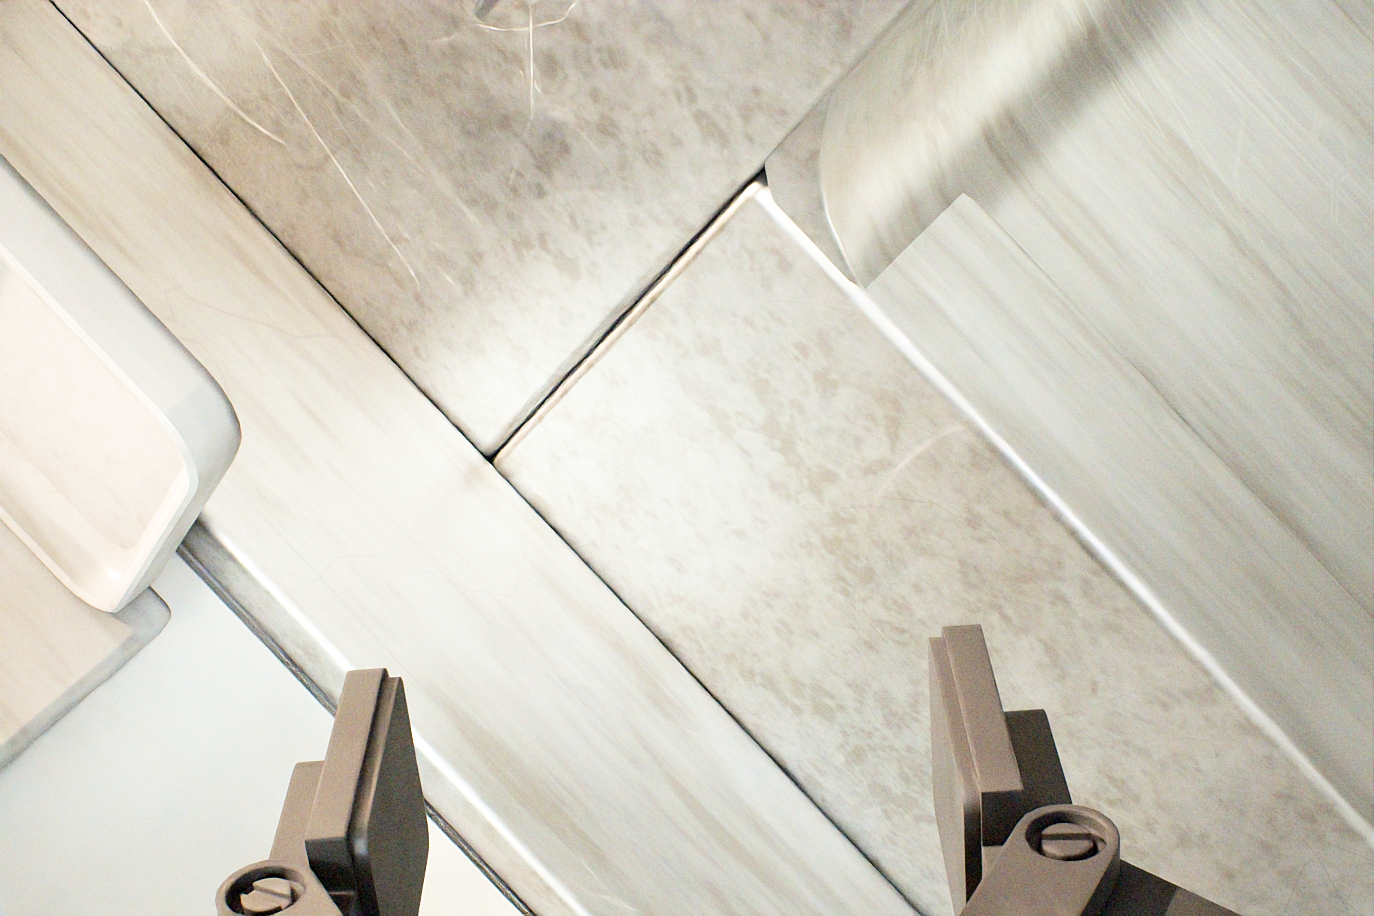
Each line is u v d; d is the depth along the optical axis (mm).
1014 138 378
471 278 415
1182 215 391
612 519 436
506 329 418
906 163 357
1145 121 397
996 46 373
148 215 438
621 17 342
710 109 342
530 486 448
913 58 350
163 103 447
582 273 391
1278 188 405
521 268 402
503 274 407
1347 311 400
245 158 440
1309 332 393
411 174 406
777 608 418
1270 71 418
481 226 402
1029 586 365
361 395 443
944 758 265
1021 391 355
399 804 271
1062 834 238
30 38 443
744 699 446
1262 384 383
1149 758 373
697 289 372
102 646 402
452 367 439
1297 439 381
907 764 423
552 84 363
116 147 441
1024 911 226
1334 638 364
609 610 449
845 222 347
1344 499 380
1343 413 389
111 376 357
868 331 351
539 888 423
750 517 405
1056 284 370
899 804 434
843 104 334
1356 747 356
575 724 435
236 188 449
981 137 372
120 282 339
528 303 408
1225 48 415
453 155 394
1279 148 410
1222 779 364
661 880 430
